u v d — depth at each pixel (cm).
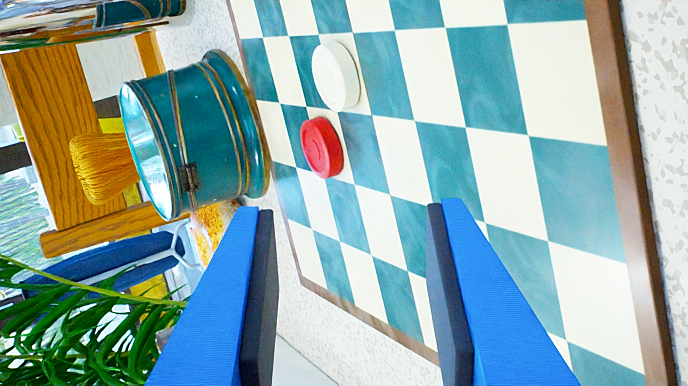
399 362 50.0
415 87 37.2
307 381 62.4
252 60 54.2
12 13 57.5
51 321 112.7
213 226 66.5
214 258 10.9
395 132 40.2
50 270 364.3
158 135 56.0
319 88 43.8
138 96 56.9
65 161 102.4
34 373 120.8
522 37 29.7
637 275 28.2
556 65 28.5
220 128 57.6
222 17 58.5
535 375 8.7
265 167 59.3
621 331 29.9
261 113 55.9
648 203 27.3
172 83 58.1
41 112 100.9
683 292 27.4
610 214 28.5
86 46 332.4
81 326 114.5
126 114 62.3
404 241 43.0
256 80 54.8
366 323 51.1
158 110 56.6
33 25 58.5
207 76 58.8
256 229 11.7
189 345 9.3
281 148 54.6
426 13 34.6
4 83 321.4
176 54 71.7
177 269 507.4
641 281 28.2
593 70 27.0
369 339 53.1
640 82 26.2
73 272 367.8
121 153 67.5
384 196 43.4
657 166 26.7
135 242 378.9
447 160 36.8
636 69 26.2
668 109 25.6
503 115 32.1
